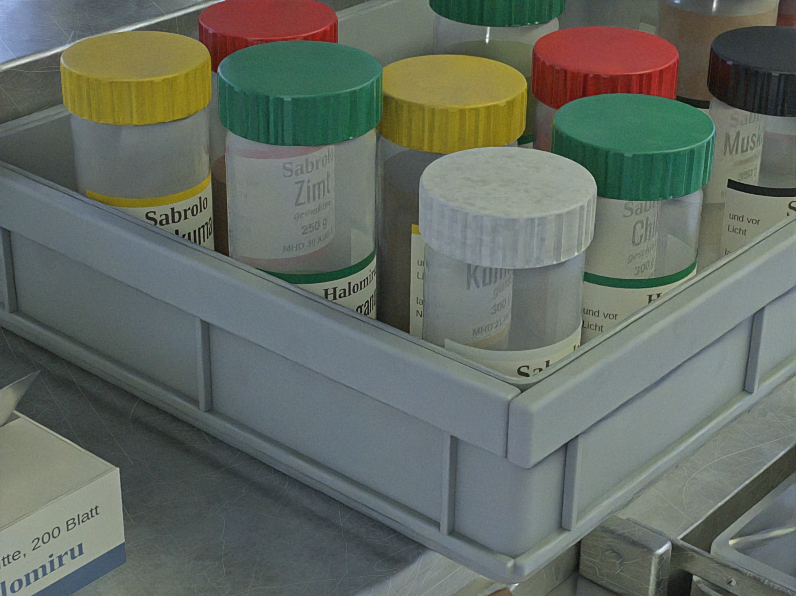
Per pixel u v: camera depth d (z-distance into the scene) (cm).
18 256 88.5
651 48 85.6
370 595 72.5
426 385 69.0
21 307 90.1
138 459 81.2
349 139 74.0
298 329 73.3
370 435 74.4
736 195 86.9
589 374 68.4
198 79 82.6
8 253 88.6
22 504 69.0
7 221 85.8
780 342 85.6
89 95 81.4
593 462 73.7
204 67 83.0
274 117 72.7
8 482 70.4
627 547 143.2
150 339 83.1
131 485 79.2
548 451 67.7
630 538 143.2
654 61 83.8
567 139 75.0
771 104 83.7
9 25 97.3
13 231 85.8
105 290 84.2
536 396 66.4
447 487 71.3
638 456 77.0
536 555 71.5
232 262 76.7
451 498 71.8
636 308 77.1
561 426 67.9
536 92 85.4
